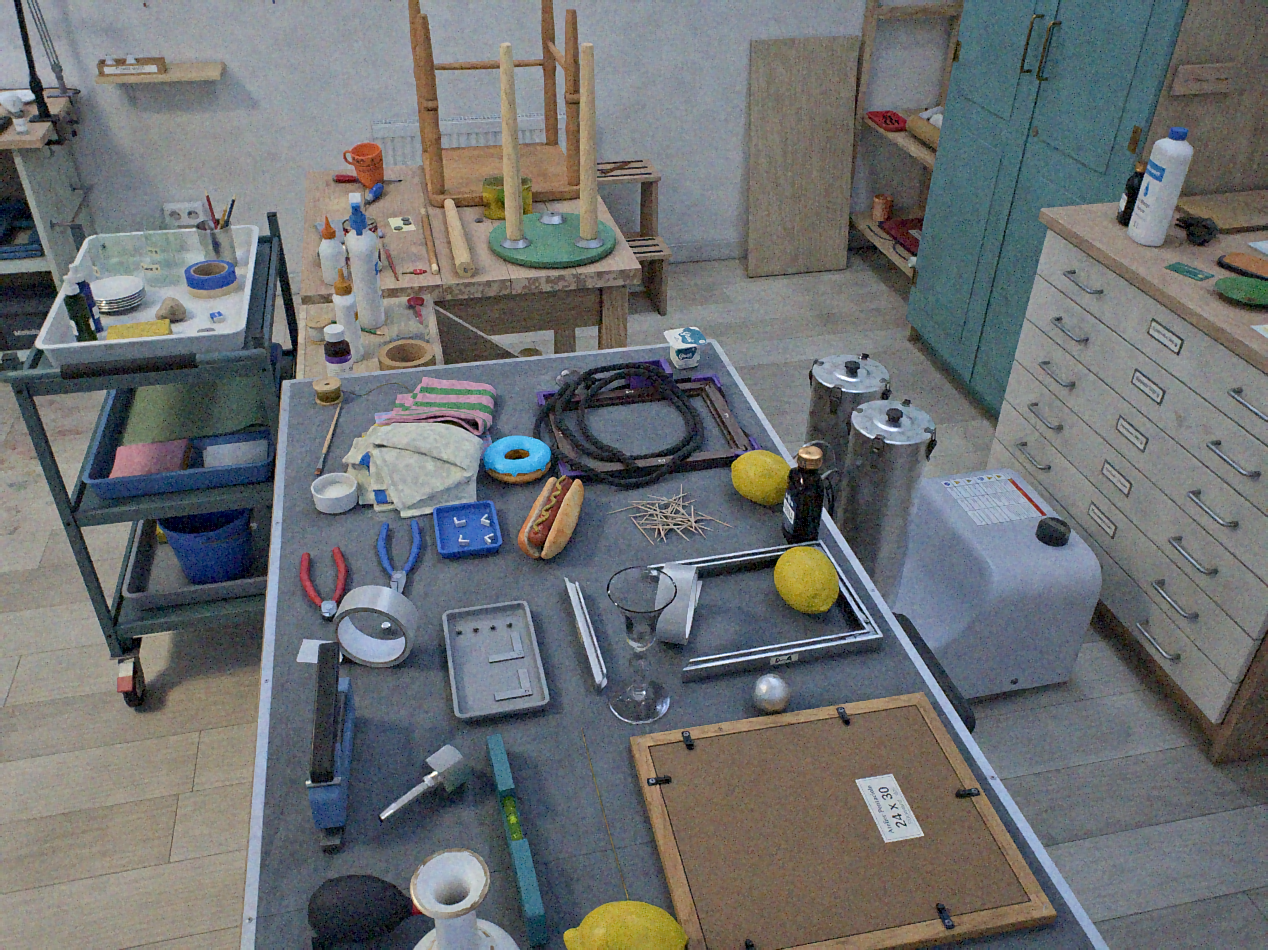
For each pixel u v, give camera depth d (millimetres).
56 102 3371
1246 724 2187
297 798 1060
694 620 1281
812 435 2211
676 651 1237
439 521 1427
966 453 3229
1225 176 2642
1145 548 2345
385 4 3606
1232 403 2051
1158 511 2290
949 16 4073
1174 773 2232
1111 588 2478
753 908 951
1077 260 2458
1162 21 2417
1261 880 2027
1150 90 2477
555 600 1308
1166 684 2423
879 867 988
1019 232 3042
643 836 1028
